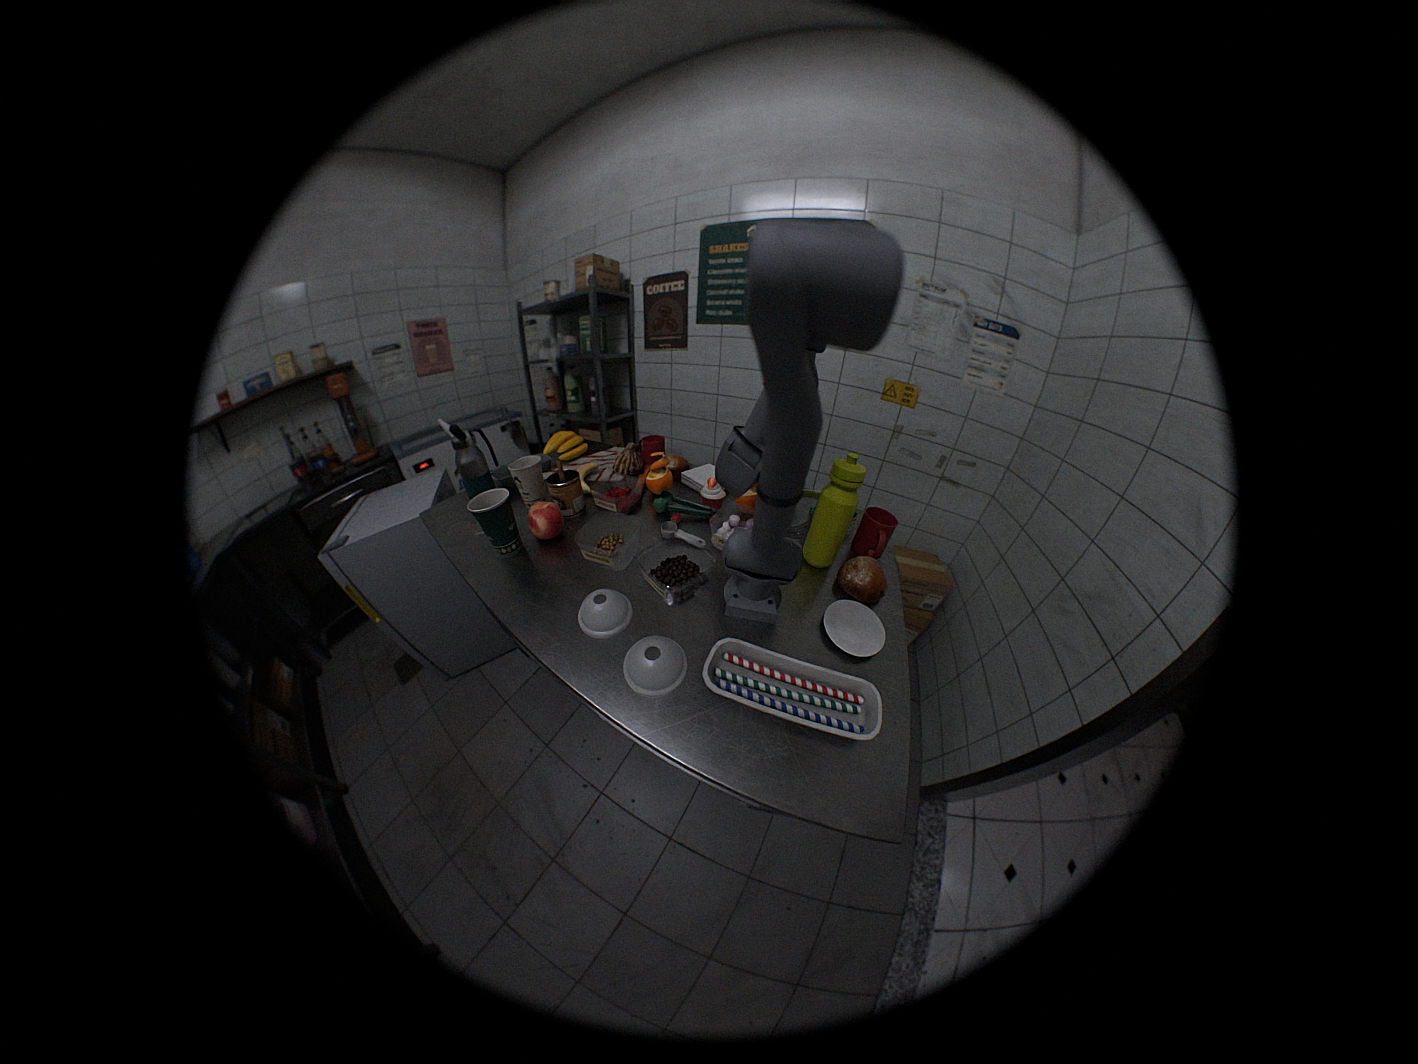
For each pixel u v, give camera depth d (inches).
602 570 19.17
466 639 34.34
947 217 19.58
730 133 23.39
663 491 27.25
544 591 16.82
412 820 13.43
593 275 37.48
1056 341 19.50
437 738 25.05
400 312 37.10
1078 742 8.01
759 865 19.12
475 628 35.04
